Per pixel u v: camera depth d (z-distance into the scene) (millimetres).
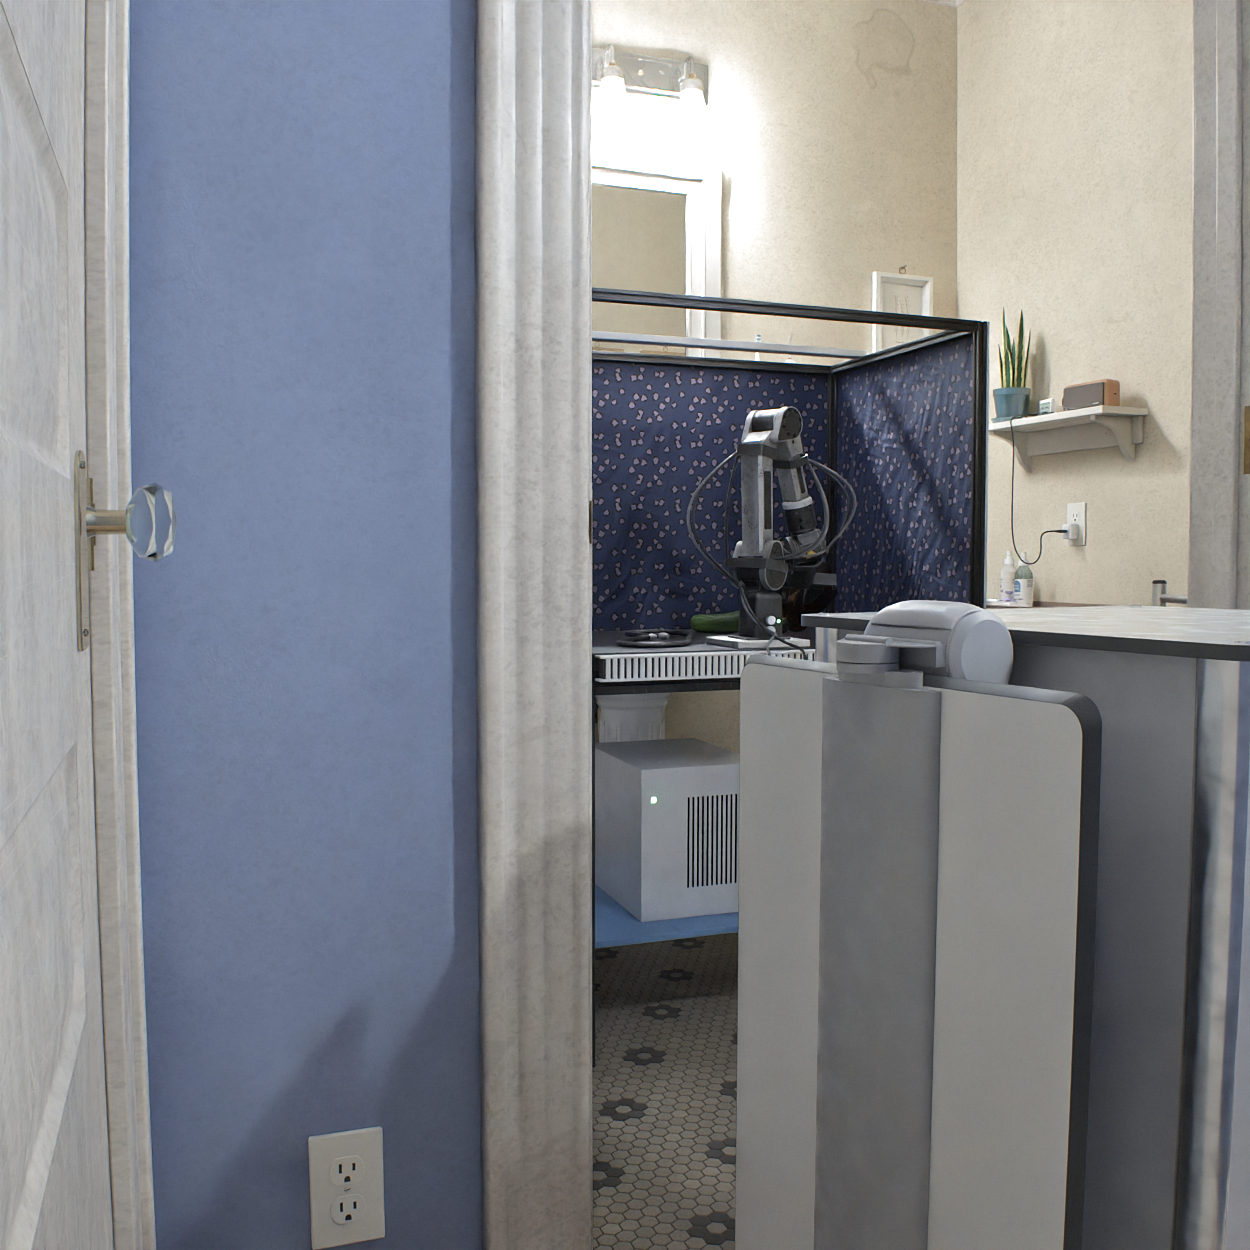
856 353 2681
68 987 709
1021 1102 697
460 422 1122
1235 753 675
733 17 3306
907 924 764
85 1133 754
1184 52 2730
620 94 3064
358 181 1077
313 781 1091
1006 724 702
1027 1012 692
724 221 3328
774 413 2212
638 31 3212
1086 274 3069
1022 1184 696
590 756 1184
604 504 2660
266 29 1042
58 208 752
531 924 1153
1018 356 3217
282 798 1082
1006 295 3381
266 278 1054
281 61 1048
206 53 1026
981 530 2293
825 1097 839
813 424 2826
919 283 3540
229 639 1059
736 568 2235
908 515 2546
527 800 1145
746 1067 954
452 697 1132
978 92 3474
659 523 2706
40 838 629
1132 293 2917
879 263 3506
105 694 893
